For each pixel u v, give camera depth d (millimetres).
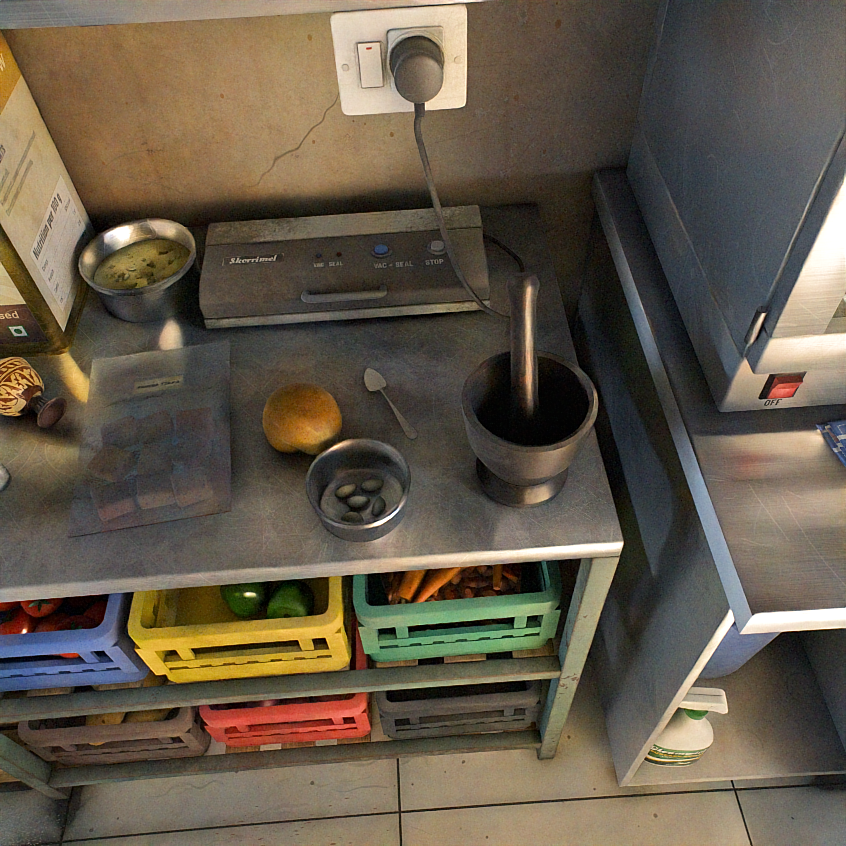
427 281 989
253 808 1398
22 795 1430
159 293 1004
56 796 1405
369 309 1011
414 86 655
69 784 1354
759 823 1354
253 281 990
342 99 699
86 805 1414
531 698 1241
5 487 810
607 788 1395
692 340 872
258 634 976
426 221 1056
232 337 1017
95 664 1042
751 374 767
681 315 902
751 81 691
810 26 592
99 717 1295
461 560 813
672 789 1391
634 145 1037
